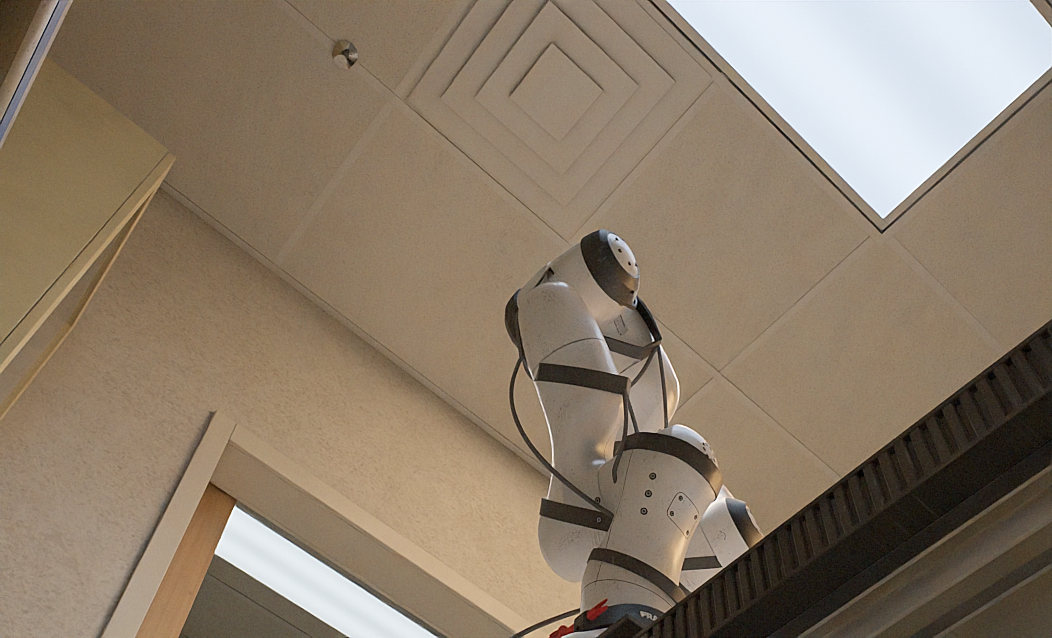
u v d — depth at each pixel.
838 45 2.271
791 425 2.863
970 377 2.729
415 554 2.391
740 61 2.308
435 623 2.478
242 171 2.560
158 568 1.875
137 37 2.389
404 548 2.377
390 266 2.679
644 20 2.266
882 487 0.592
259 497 2.291
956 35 2.240
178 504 1.997
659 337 1.371
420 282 2.699
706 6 2.247
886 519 0.579
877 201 2.469
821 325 2.676
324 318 2.741
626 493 1.080
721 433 2.898
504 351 2.800
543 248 2.614
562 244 2.598
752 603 0.625
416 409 2.778
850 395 2.791
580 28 2.275
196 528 2.185
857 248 2.542
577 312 1.233
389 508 2.448
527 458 2.997
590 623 0.954
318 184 2.563
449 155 2.492
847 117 2.360
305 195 2.583
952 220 2.484
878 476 0.600
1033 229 2.480
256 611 3.320
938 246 2.525
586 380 1.175
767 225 2.529
